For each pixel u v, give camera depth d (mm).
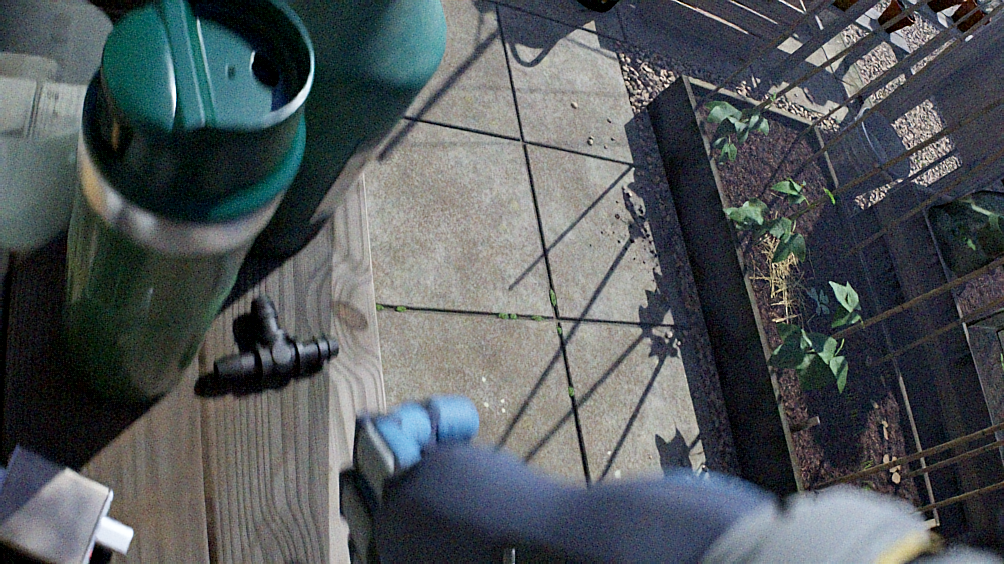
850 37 3314
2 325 350
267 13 226
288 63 230
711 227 1935
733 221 1947
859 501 123
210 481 378
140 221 219
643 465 1648
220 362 390
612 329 1760
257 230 254
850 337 2046
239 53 222
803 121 2334
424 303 1523
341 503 213
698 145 1990
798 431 1766
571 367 1652
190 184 212
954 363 2092
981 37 2367
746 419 1794
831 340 1643
